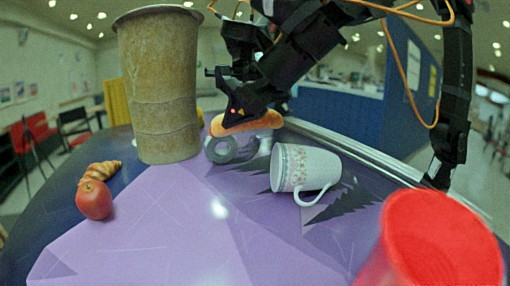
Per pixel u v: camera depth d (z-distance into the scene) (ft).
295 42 0.610
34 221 0.560
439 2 0.343
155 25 0.876
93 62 17.015
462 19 0.257
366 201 0.881
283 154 0.877
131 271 0.511
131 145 1.738
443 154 0.679
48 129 8.141
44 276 0.314
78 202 0.609
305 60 0.610
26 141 5.532
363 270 0.252
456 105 0.496
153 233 0.709
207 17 17.866
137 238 0.669
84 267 0.457
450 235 0.204
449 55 0.457
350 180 1.090
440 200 0.238
